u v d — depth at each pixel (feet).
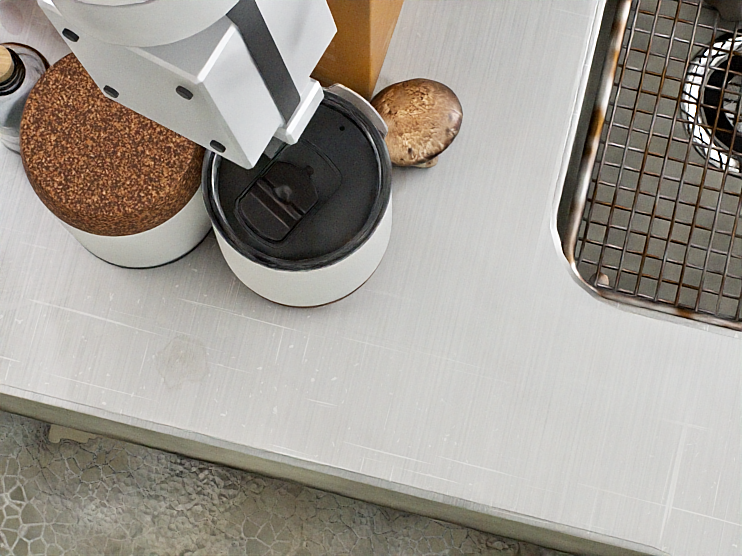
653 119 3.443
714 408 2.733
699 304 3.424
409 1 2.857
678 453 2.722
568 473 2.719
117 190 2.424
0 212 2.805
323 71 2.740
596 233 3.452
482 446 2.728
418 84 2.733
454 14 2.852
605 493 2.712
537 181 2.801
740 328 2.973
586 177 3.024
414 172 2.807
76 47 2.004
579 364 2.748
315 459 2.729
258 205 2.454
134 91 2.044
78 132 2.439
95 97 2.448
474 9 2.853
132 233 2.490
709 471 2.716
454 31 2.847
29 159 2.434
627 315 2.762
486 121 2.820
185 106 1.975
